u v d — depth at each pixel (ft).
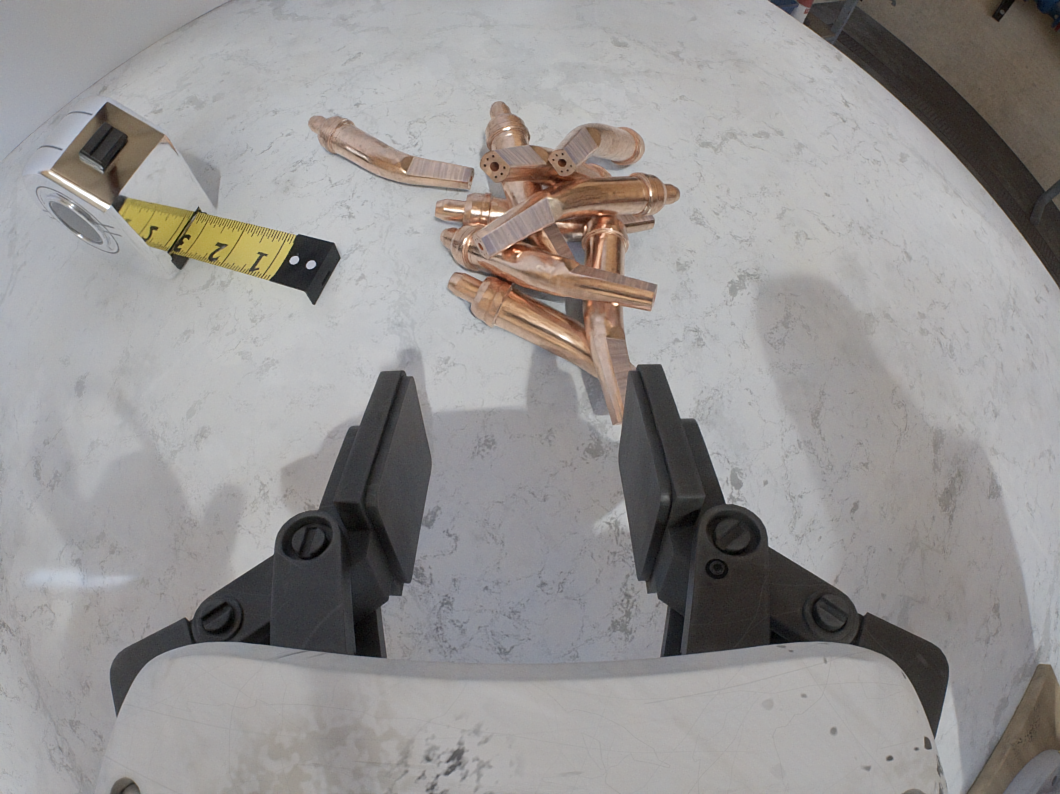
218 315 0.655
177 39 0.901
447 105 0.812
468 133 0.789
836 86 0.973
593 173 0.650
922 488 0.643
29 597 0.489
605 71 0.878
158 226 0.589
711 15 1.019
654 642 0.559
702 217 0.765
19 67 0.627
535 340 0.634
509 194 0.633
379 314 0.670
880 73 5.906
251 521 0.570
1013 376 0.737
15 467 0.548
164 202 0.582
